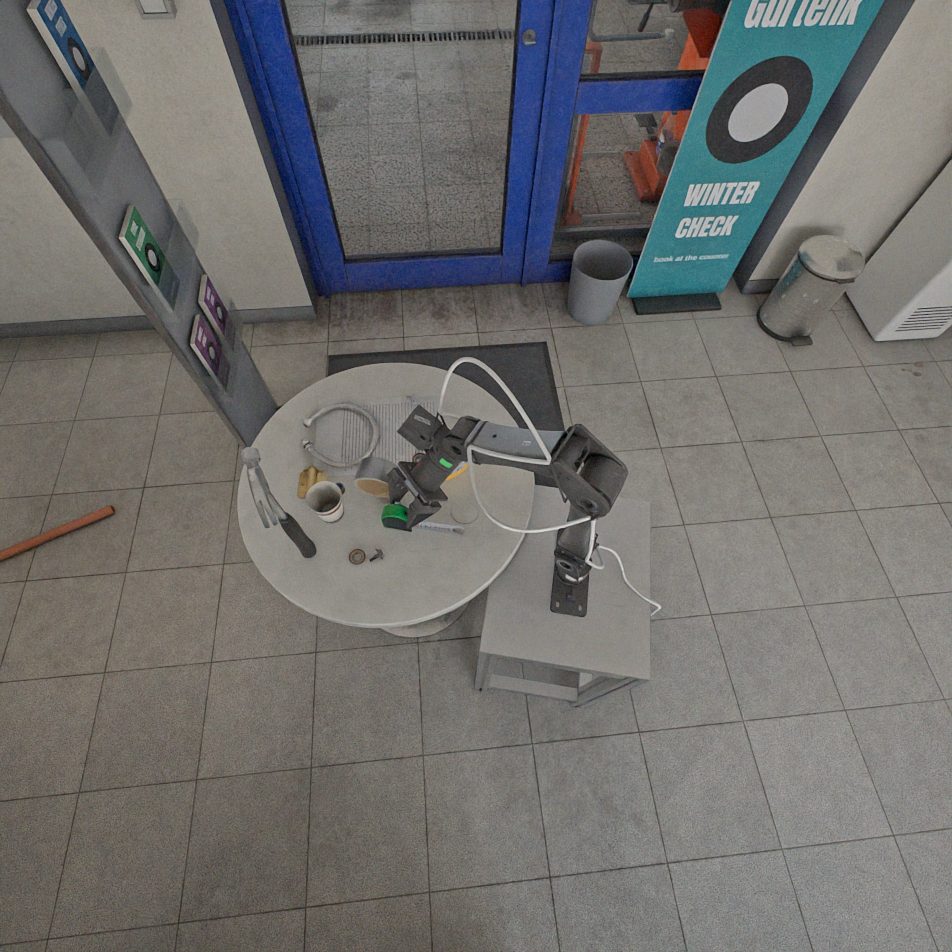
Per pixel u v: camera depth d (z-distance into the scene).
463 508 1.144
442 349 2.306
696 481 2.026
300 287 2.218
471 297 2.455
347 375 1.306
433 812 1.516
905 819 1.526
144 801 1.517
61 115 0.968
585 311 2.315
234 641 1.726
